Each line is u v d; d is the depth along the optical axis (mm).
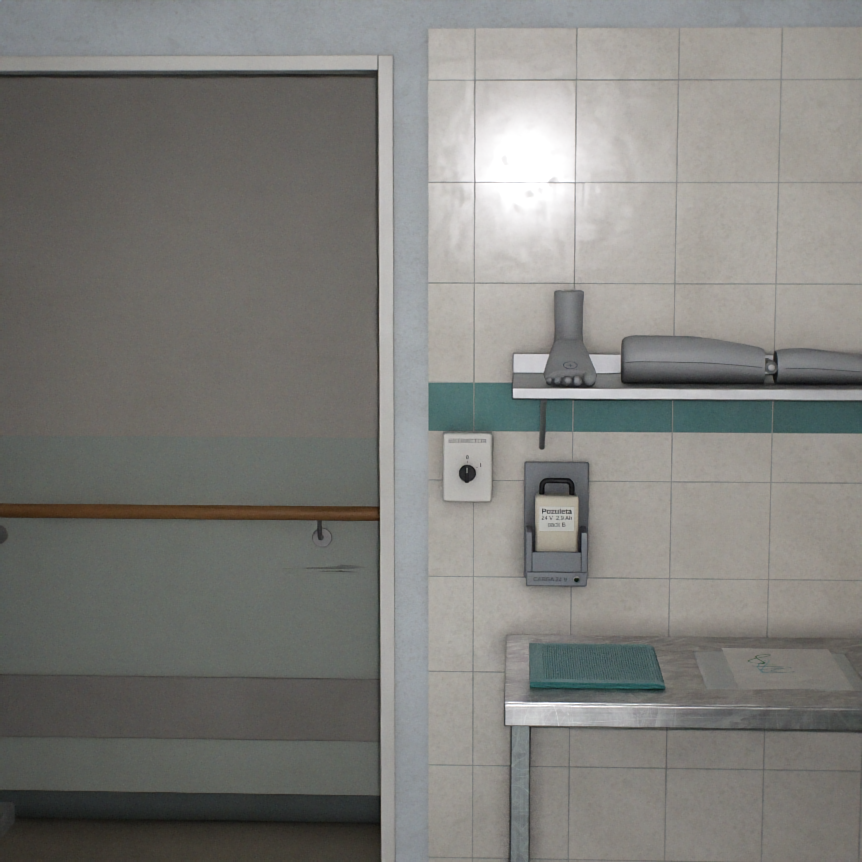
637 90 3691
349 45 3717
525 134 3713
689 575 3820
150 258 5120
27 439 5205
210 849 5097
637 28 3675
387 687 3881
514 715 3360
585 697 3386
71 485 5217
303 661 5255
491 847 3918
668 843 3899
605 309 3753
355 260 5094
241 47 3727
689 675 3536
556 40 3685
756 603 3821
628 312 3752
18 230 5126
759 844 3890
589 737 3876
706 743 3866
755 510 3795
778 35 3664
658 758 3875
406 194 3752
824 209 3706
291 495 5192
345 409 5152
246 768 5306
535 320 3763
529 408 3788
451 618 3855
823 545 3798
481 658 3864
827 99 3677
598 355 3755
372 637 5237
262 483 5191
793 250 3720
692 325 3750
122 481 5209
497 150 3720
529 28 3685
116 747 5315
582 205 3727
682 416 3776
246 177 5077
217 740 5299
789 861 3892
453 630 3858
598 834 3904
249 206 5088
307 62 3714
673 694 3406
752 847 3892
